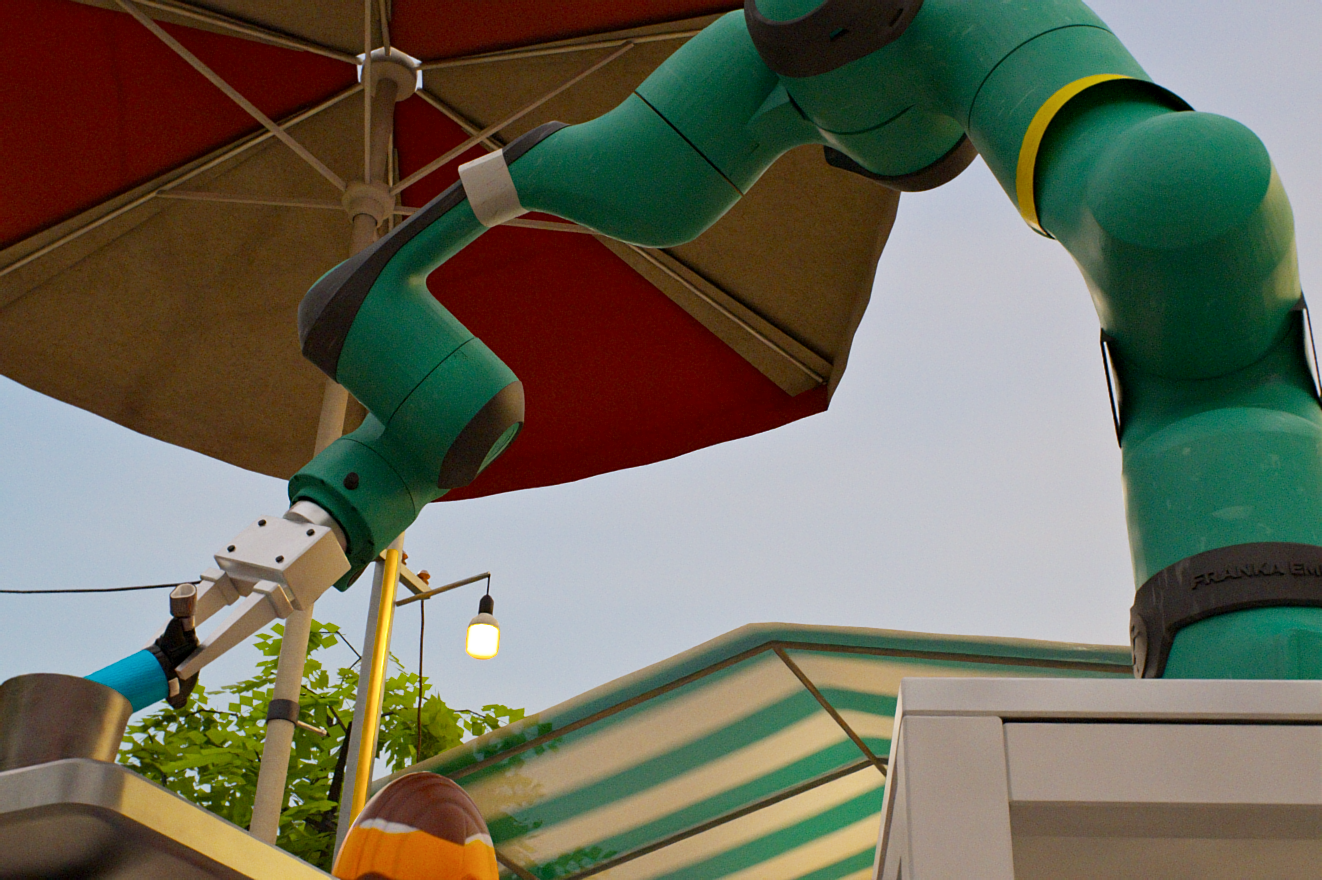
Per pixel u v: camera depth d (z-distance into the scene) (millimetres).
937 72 1130
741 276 3390
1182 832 652
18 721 901
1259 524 849
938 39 1124
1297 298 959
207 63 3112
